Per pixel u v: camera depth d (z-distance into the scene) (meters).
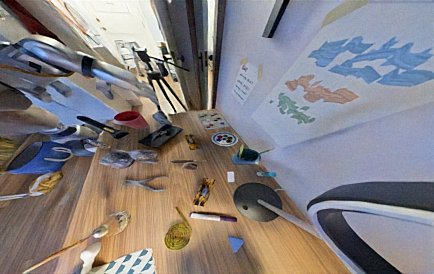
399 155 0.128
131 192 0.320
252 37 0.249
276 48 0.209
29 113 0.327
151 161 0.331
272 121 0.291
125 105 1.569
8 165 0.819
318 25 0.147
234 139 0.462
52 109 1.086
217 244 0.252
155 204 0.302
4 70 0.170
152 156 0.338
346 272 0.230
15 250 0.662
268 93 0.270
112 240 0.251
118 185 0.332
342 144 0.173
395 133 0.124
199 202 0.309
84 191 0.318
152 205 0.300
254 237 0.262
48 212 0.793
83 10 1.930
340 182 0.198
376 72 0.120
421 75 0.099
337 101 0.158
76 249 0.239
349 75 0.138
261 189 0.325
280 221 0.285
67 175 0.979
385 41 0.109
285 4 0.165
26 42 0.163
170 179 0.350
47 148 0.963
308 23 0.155
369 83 0.127
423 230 0.133
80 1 1.842
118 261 0.229
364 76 0.128
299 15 0.160
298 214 0.297
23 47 0.167
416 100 0.106
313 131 0.204
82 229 0.262
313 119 0.197
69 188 0.907
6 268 0.615
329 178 0.213
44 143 0.969
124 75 0.246
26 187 0.901
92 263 0.227
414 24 0.094
